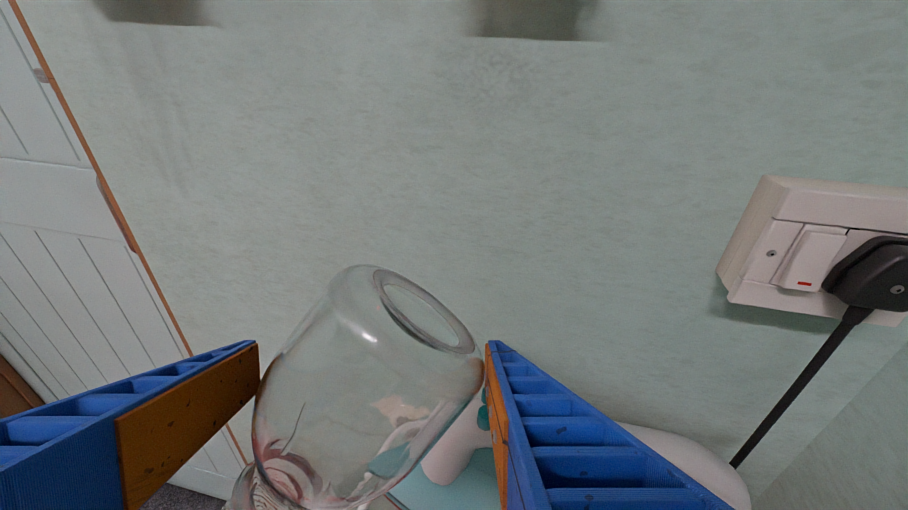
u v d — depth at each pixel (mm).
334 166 321
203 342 512
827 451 341
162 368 101
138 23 294
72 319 723
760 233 241
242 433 632
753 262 241
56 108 460
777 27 210
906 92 212
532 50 243
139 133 350
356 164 315
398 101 280
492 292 353
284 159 329
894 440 286
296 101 298
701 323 320
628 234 293
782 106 228
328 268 386
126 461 77
